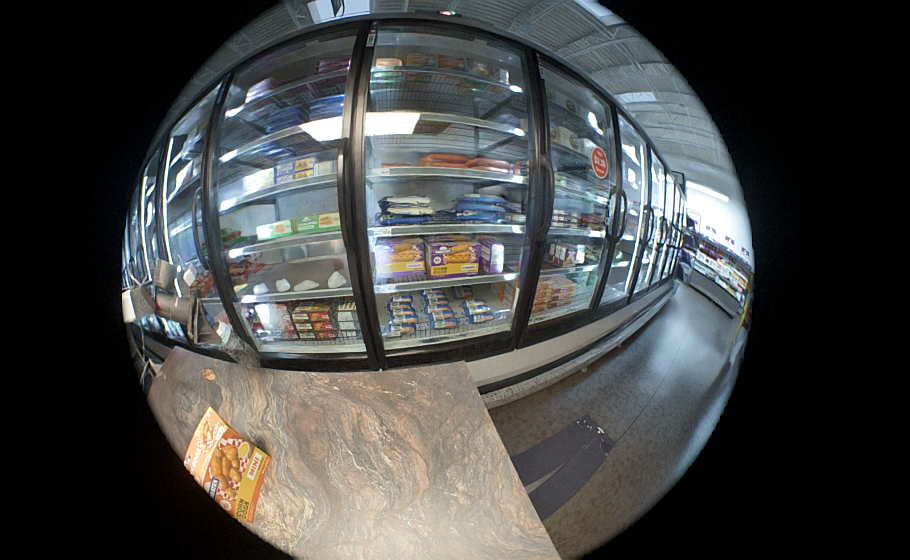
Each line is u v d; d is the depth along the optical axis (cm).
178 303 13.7
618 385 99.7
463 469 25.9
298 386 41.2
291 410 33.3
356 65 38.5
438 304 128.1
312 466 21.5
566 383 118.2
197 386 21.6
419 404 41.9
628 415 70.5
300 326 91.6
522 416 99.9
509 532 10.1
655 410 58.3
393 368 92.4
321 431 30.6
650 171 89.3
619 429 64.4
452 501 19.0
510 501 17.3
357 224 63.6
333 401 39.5
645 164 84.7
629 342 141.6
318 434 29.6
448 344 96.3
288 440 25.2
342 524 10.4
